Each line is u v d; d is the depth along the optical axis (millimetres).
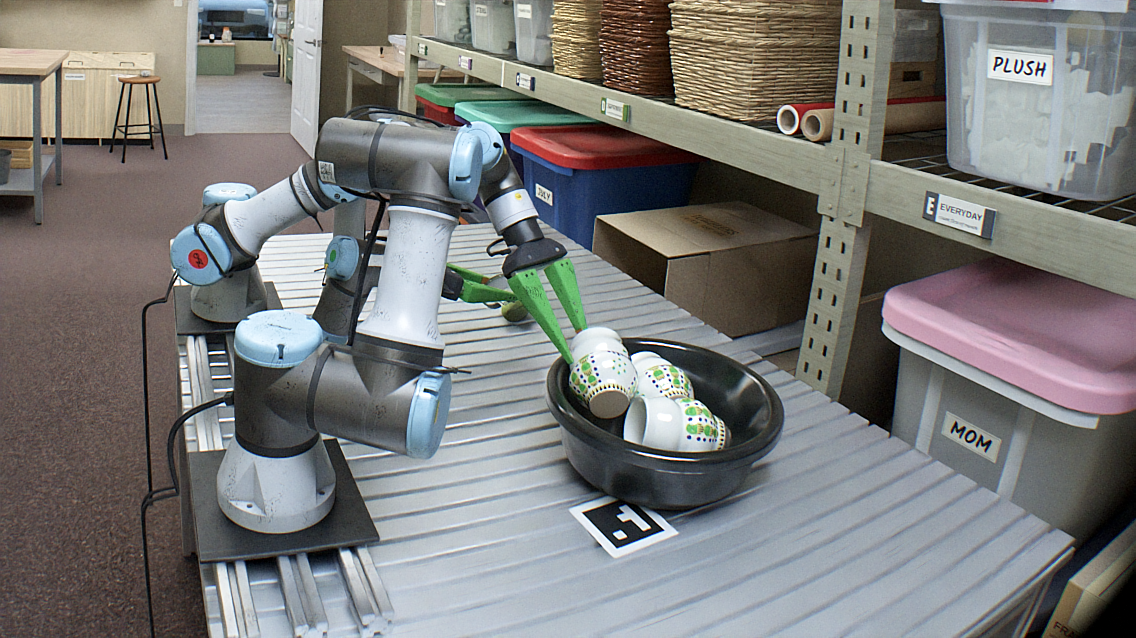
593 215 2160
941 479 693
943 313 972
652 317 1232
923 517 632
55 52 4478
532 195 2405
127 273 3293
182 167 5240
